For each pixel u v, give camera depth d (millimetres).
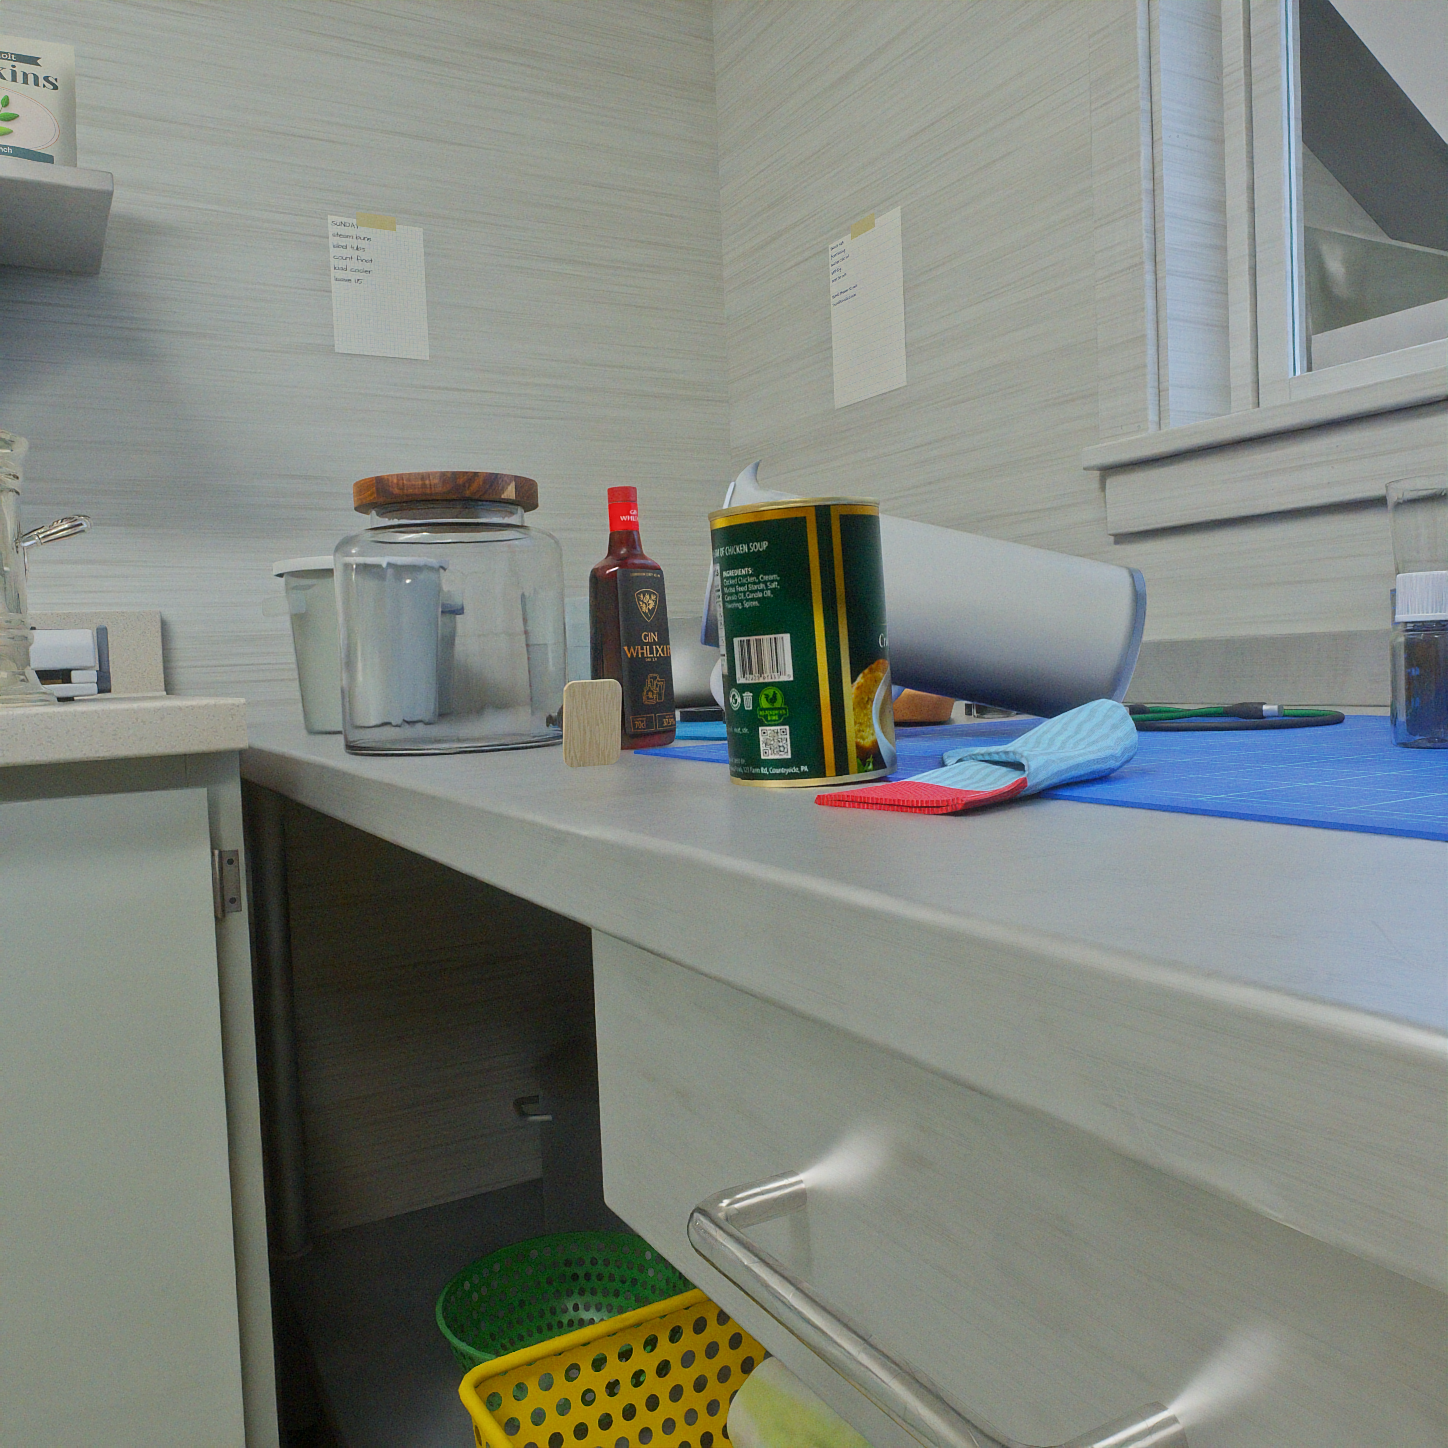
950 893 291
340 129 1544
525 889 506
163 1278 901
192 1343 912
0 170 1131
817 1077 360
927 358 1424
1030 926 254
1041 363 1267
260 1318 954
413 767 748
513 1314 1235
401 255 1583
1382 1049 183
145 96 1435
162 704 873
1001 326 1315
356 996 1571
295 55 1516
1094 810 426
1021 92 1269
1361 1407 213
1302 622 1024
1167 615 1145
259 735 1262
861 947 299
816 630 534
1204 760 564
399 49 1579
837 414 1586
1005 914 265
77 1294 874
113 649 1408
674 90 1774
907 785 478
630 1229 1359
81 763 888
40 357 1387
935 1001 275
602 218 1721
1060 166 1229
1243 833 362
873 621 548
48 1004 862
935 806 437
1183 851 335
